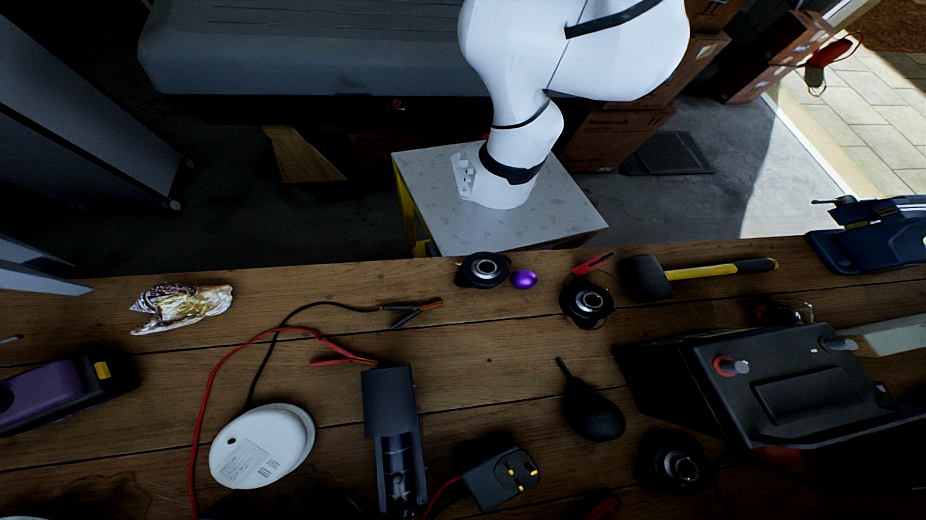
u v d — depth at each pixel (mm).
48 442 345
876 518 402
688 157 1942
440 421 396
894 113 2484
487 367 432
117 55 1827
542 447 396
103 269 1276
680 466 394
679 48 296
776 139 2161
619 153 1642
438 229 590
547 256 522
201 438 362
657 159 1901
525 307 477
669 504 383
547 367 441
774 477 410
